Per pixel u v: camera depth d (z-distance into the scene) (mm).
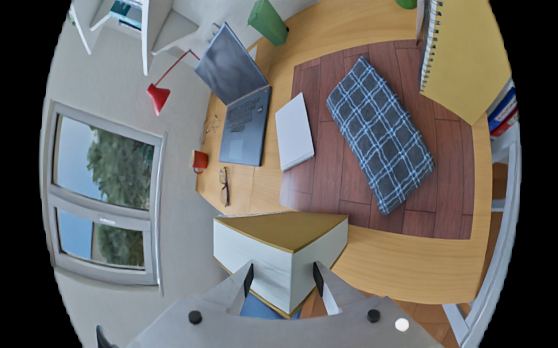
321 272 103
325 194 301
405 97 203
